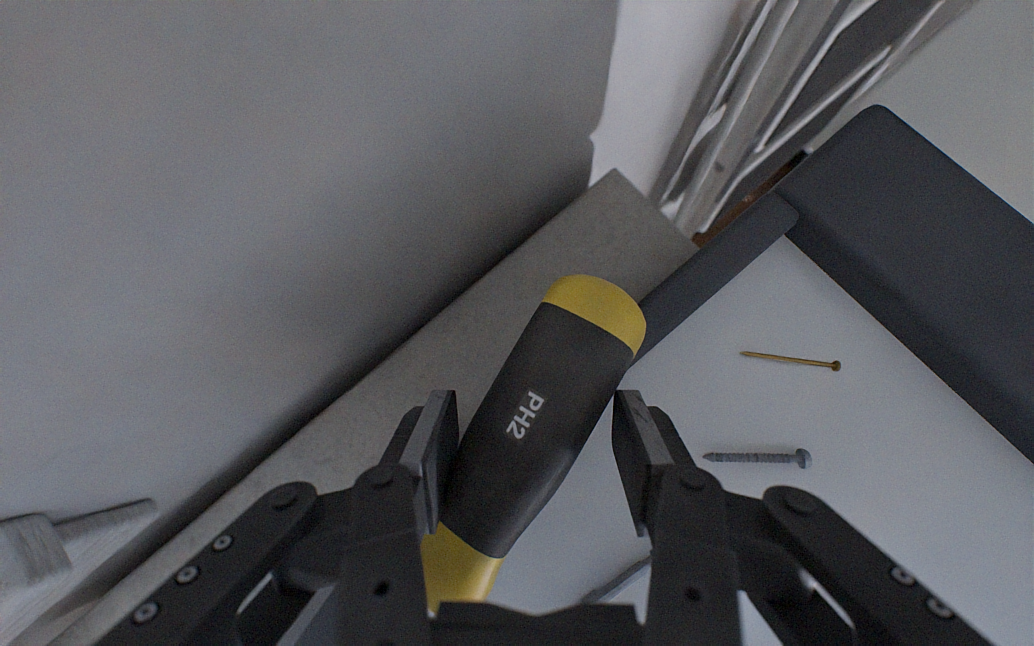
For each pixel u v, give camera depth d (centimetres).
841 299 18.4
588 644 5.9
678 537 7.0
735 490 17.5
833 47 40.4
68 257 14.8
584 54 26.1
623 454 11.8
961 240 16.4
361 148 19.9
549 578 17.6
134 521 31.0
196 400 27.0
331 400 43.7
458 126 23.4
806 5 31.8
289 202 19.5
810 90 47.7
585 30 24.3
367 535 7.6
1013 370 15.5
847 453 17.3
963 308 16.0
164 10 11.4
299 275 24.2
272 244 20.9
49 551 23.9
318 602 8.8
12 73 10.4
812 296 18.5
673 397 18.3
